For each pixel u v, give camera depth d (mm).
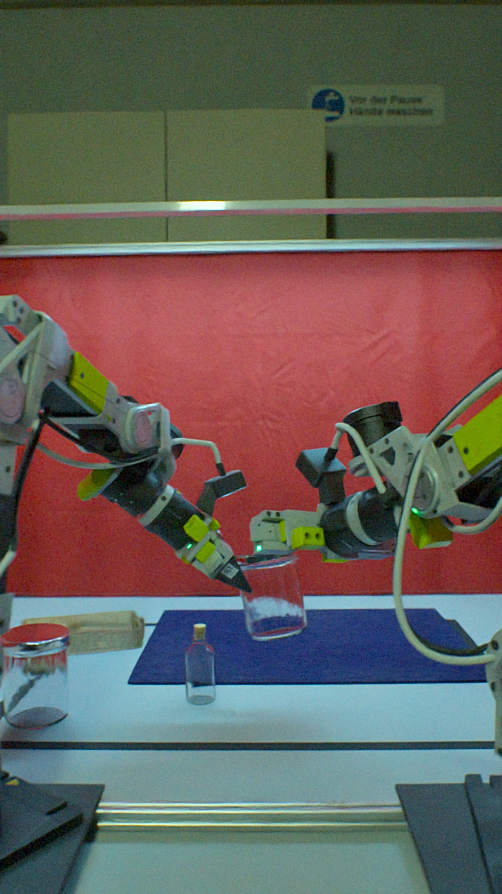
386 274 1470
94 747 827
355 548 784
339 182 2114
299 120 1808
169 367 1485
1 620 603
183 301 1481
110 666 1093
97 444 826
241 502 1497
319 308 1479
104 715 915
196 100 2101
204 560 852
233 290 1476
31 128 1806
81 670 1077
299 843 638
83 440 829
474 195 2117
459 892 528
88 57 2094
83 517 1505
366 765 778
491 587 1489
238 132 1808
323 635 1220
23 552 1513
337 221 2119
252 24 2092
